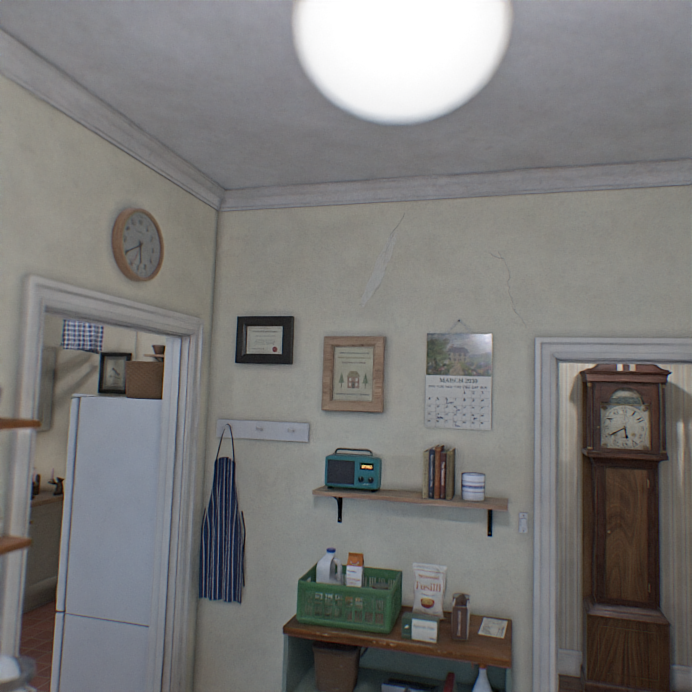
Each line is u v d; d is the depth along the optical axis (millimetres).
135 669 2956
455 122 2261
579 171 2650
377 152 2564
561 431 4236
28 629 4531
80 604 3073
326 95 2088
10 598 1854
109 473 3098
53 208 2050
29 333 1918
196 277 2970
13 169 1886
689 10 1576
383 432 2837
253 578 2944
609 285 2627
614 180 2643
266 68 1926
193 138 2483
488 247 2784
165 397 2912
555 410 2640
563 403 4249
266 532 2948
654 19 1617
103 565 3058
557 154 2524
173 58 1886
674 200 2588
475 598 2658
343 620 2429
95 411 3155
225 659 2945
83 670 3033
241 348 3027
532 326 2699
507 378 2707
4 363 1859
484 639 2362
